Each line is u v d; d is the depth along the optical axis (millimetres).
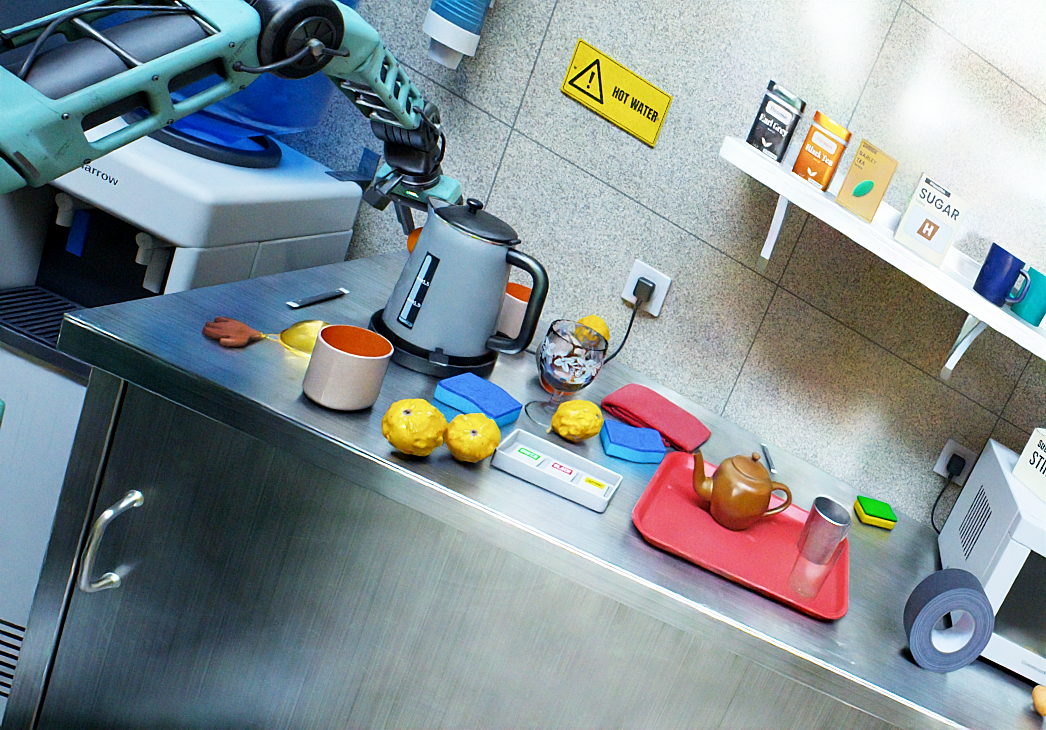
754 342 1489
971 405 1582
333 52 778
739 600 1009
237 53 698
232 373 837
